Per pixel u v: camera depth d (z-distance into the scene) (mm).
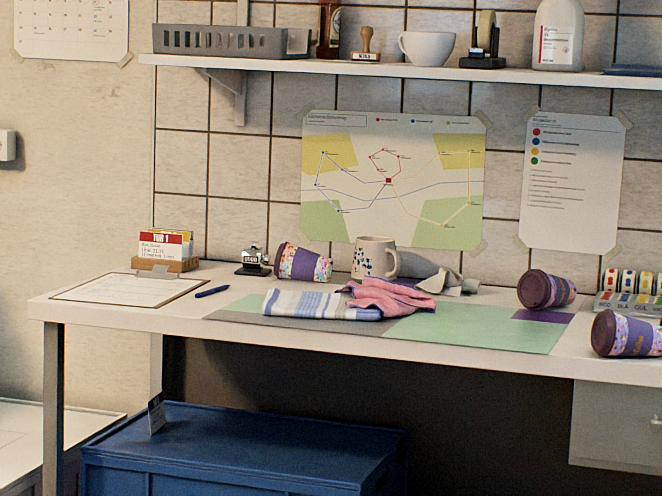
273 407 3305
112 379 3419
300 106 3178
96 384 3434
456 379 3164
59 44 3329
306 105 3173
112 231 3362
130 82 3293
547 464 3131
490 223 3089
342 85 3142
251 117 3216
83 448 2895
